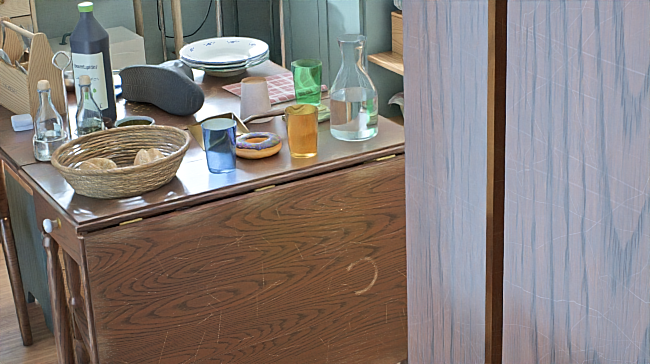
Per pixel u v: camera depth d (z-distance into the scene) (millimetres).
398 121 4780
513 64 434
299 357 2743
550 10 410
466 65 511
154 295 2511
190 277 2541
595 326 424
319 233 2667
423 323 611
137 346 2528
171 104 2949
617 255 405
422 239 594
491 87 501
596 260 416
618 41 383
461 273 549
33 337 3559
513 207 453
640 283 398
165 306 2532
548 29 413
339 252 2710
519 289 461
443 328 596
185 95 2915
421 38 557
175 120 2926
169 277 2516
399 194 2743
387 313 2830
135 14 5208
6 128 2922
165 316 2539
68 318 2820
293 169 2616
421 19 554
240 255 2585
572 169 417
